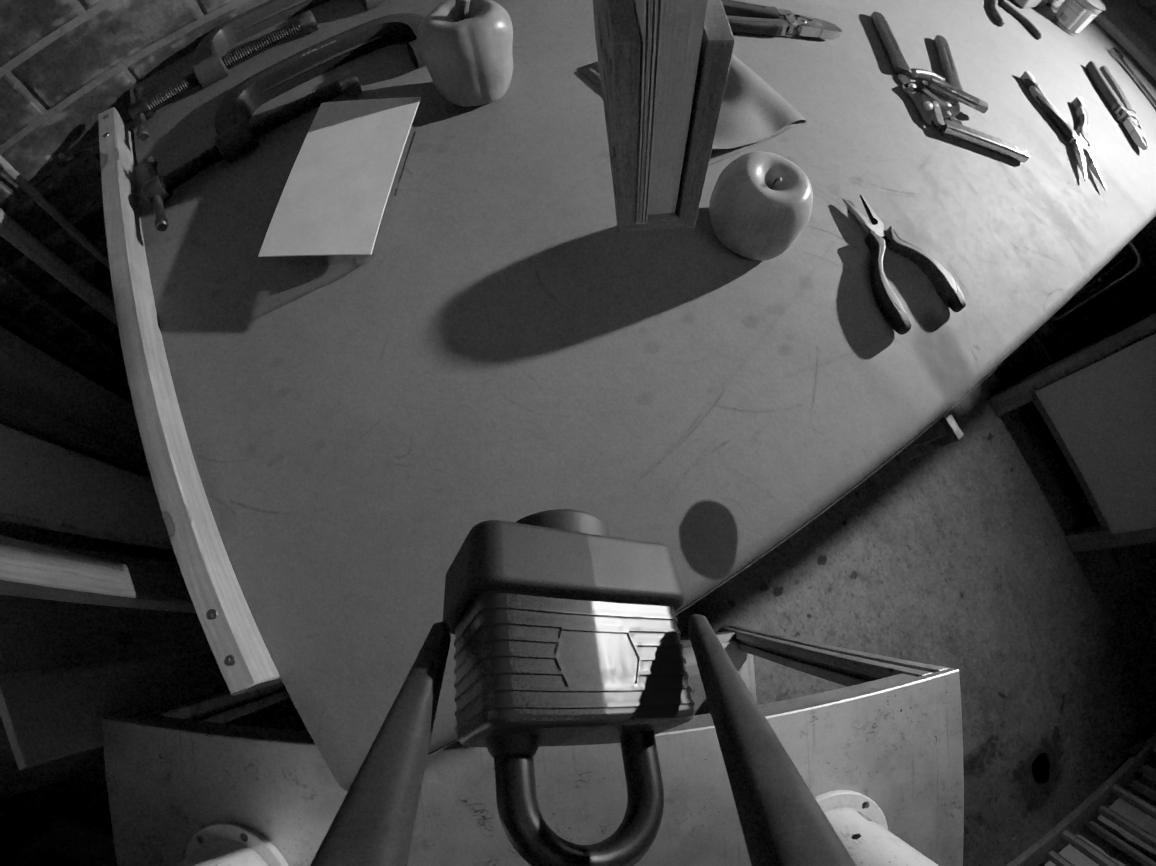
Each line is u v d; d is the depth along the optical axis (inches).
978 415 54.84
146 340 12.84
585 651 4.56
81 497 20.11
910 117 17.91
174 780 15.54
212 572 11.21
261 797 15.71
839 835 14.16
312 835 15.46
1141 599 49.06
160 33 16.53
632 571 5.23
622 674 4.56
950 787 16.41
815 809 2.90
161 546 25.65
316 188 14.29
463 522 13.08
